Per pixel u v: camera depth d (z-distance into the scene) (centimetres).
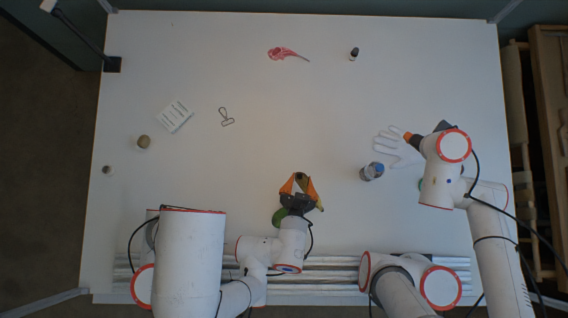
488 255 71.9
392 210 123.4
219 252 61.9
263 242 97.7
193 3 141.7
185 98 128.4
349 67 132.2
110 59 126.1
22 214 191.8
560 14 147.0
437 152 80.8
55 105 202.9
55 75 206.0
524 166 147.8
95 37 168.3
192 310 57.0
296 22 134.8
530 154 184.0
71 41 172.1
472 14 148.0
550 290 192.4
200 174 123.7
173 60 130.8
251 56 131.9
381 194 124.2
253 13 134.9
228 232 120.6
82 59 191.7
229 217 121.4
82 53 184.7
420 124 129.1
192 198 122.2
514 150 184.1
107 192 121.8
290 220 99.4
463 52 134.5
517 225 198.1
